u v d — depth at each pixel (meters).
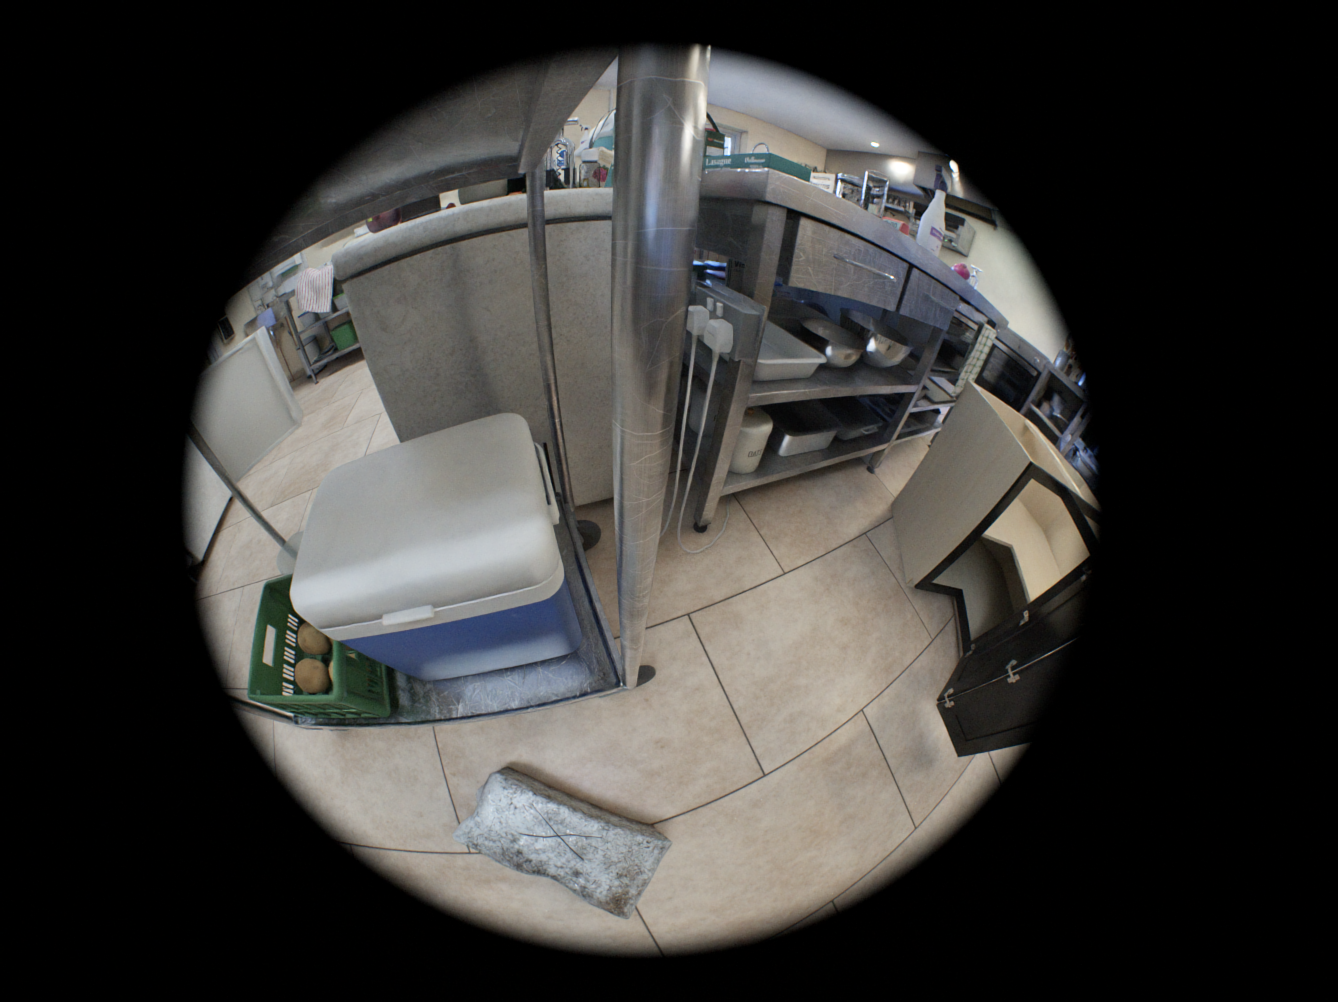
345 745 0.446
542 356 0.504
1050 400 0.997
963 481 0.648
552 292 0.510
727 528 0.994
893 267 0.442
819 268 0.425
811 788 0.493
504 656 0.465
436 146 0.119
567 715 0.632
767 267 0.428
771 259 0.417
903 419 0.971
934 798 0.374
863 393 0.767
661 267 0.076
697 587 0.865
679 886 0.346
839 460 0.989
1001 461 0.484
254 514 0.390
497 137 0.141
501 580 0.302
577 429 0.768
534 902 0.291
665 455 0.135
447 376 0.546
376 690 0.401
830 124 1.220
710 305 0.483
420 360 0.496
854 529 1.003
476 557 0.288
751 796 0.500
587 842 0.358
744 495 1.083
